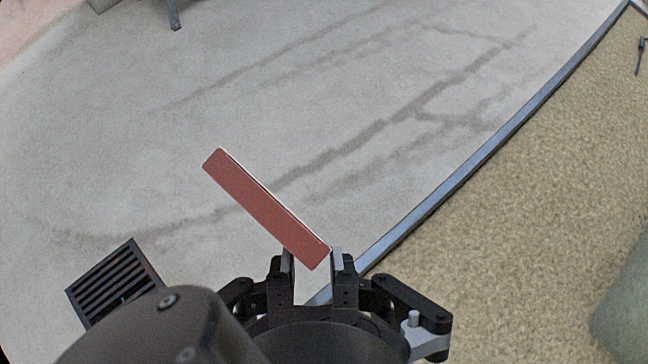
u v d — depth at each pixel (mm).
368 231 1371
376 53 1811
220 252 1326
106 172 1479
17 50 1927
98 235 1342
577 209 504
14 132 1590
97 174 1474
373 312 249
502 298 445
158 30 1912
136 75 1747
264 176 1477
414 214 486
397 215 1402
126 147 1540
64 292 1222
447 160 1520
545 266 464
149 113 1629
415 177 1481
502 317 433
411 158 1523
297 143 1552
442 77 1742
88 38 1911
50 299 1203
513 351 412
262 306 247
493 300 444
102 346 81
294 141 1557
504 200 511
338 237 1359
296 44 1838
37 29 2014
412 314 212
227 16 1953
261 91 1687
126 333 82
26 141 1561
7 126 1612
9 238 1310
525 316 433
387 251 469
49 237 1327
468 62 1796
